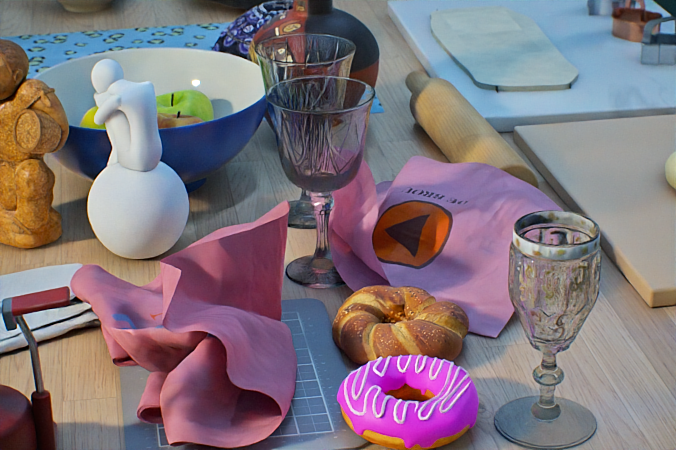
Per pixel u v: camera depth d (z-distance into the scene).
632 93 1.752
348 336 1.224
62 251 1.426
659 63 1.849
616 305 1.321
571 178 1.531
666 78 1.800
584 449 1.115
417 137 1.683
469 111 1.599
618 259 1.380
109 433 1.139
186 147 1.451
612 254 1.395
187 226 1.475
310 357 1.238
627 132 1.646
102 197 1.377
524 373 1.217
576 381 1.205
